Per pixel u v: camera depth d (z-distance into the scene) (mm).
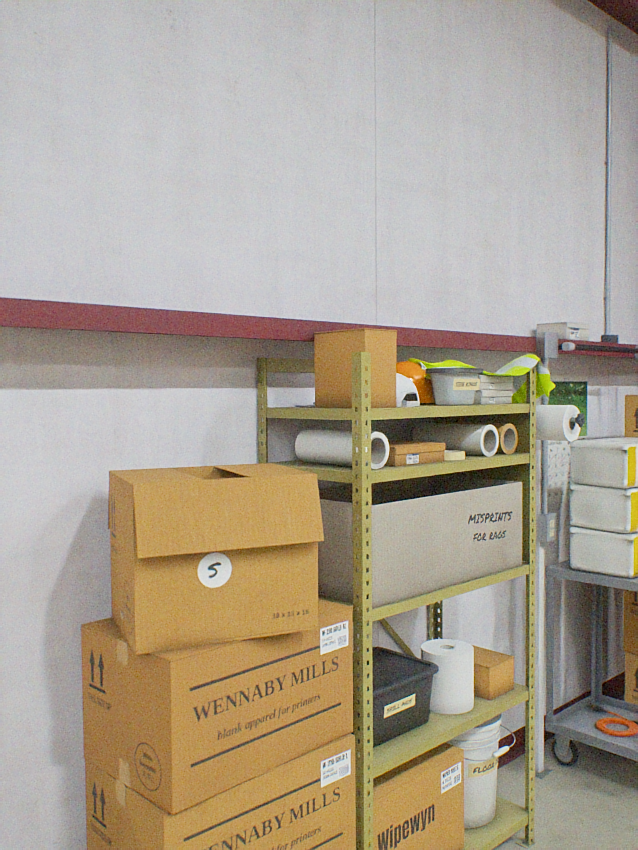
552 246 3804
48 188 2068
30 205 2036
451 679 2674
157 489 1838
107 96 2177
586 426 4065
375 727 2425
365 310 2913
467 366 2713
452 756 2637
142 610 1839
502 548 2769
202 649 1871
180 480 1882
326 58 2744
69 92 2101
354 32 2836
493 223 3461
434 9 3143
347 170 2829
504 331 3541
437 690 2688
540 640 3439
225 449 2487
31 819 2080
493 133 3443
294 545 1987
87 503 2167
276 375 2624
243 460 2538
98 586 2197
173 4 2315
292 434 2680
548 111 3748
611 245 4217
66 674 2138
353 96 2841
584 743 3753
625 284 4340
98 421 2184
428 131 3137
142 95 2252
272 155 2588
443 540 2535
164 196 2310
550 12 3738
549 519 3376
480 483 2971
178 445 2366
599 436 4179
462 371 2567
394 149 3000
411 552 2426
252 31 2518
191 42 2361
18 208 2015
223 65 2444
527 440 2889
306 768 2104
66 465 2122
